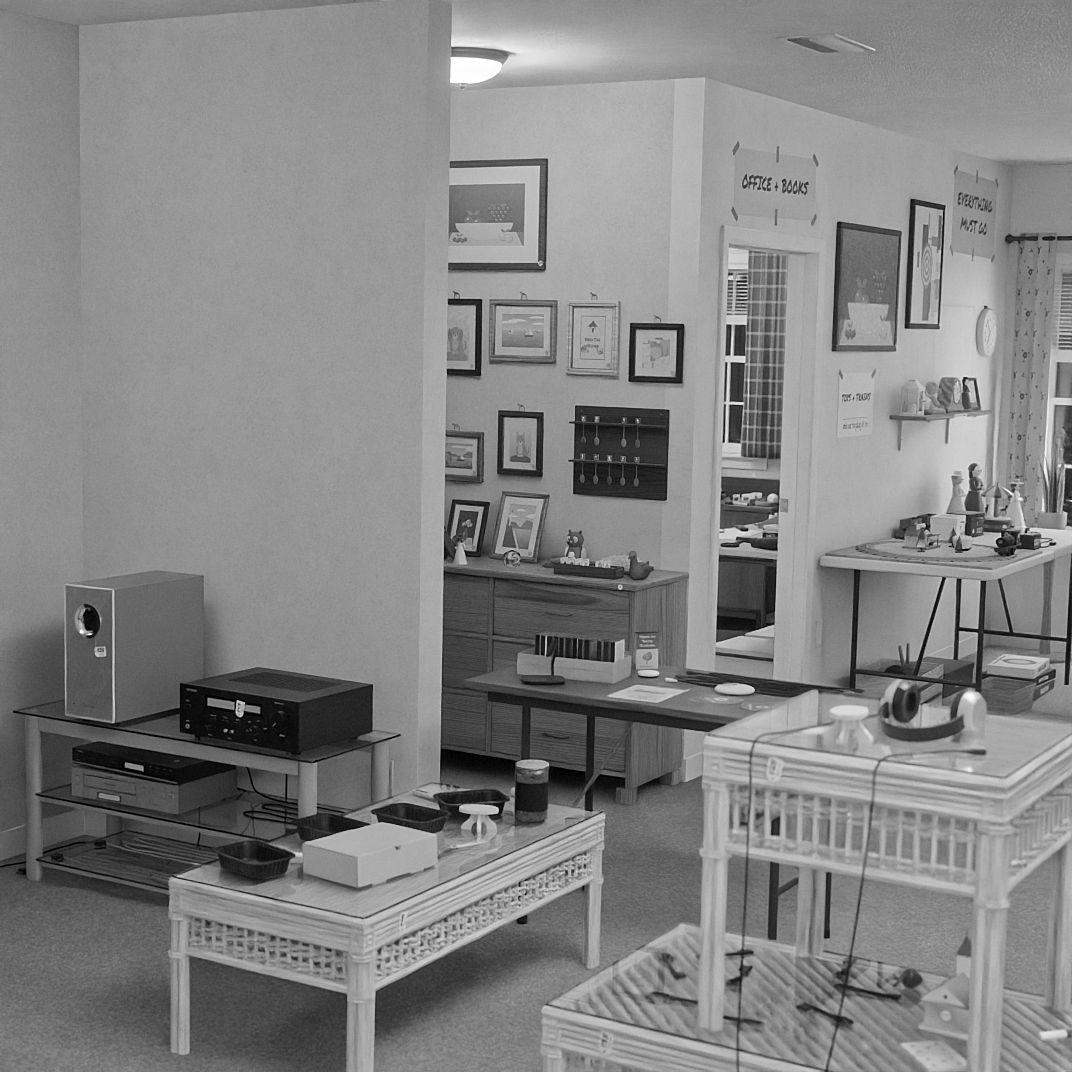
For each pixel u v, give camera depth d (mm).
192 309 5712
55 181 5809
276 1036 4436
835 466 8096
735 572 10429
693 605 6963
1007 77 6560
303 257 5480
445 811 4725
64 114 5822
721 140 6867
